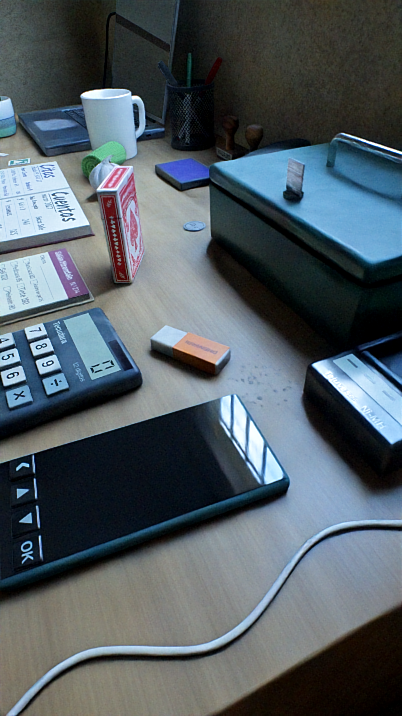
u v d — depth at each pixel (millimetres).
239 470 247
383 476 253
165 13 772
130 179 413
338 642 192
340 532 229
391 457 239
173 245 492
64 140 796
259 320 376
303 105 624
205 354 324
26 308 389
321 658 191
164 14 775
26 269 445
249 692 179
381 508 238
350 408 259
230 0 710
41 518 230
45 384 297
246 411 283
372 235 309
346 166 425
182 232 518
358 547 222
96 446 265
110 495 238
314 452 268
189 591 209
